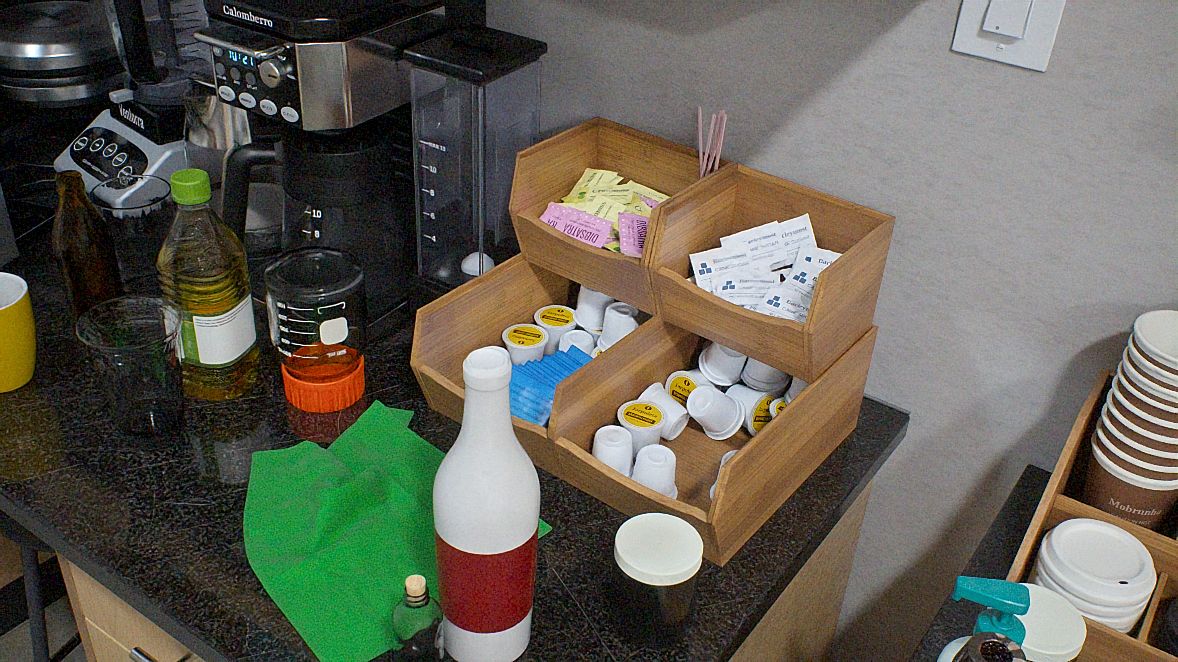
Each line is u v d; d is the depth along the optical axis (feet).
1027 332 3.651
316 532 3.330
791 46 3.705
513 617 2.894
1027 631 2.789
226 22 3.674
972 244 3.632
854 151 3.735
